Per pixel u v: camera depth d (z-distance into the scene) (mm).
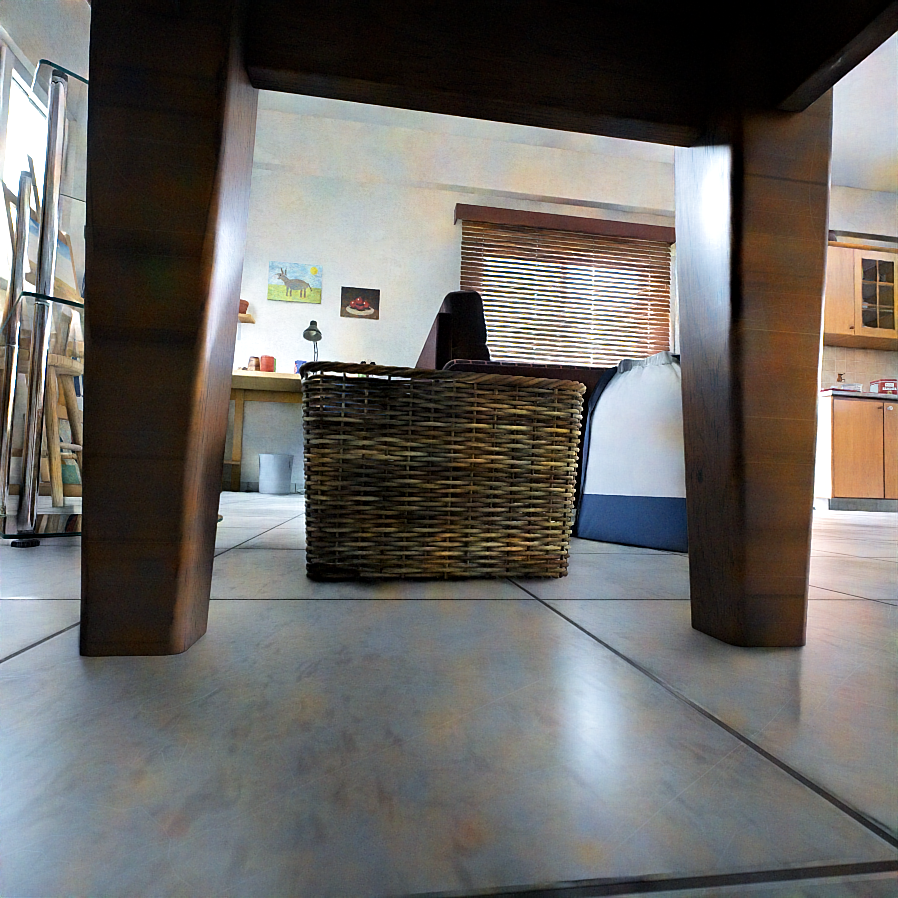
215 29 315
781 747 219
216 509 357
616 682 287
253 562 656
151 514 306
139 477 305
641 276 4592
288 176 4249
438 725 229
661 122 389
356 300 4265
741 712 253
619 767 199
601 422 1052
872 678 307
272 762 195
